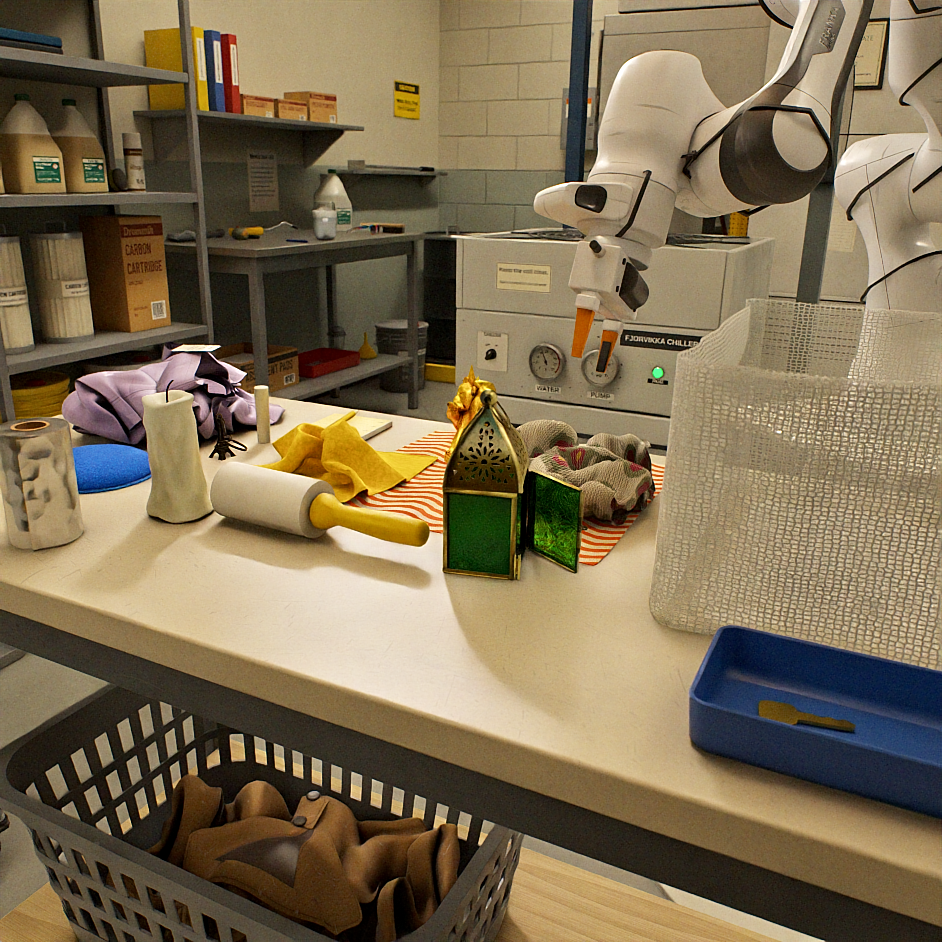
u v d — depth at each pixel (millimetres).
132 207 3457
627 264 812
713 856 500
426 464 953
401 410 4565
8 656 2139
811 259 2042
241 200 4006
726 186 801
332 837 1104
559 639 601
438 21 5277
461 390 970
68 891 990
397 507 833
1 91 2890
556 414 2226
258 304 3346
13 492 713
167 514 787
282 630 607
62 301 2861
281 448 953
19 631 759
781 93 752
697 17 2594
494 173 5407
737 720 462
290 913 971
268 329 4327
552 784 486
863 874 416
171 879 830
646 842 518
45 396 2789
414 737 524
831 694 530
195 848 1083
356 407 4611
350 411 1176
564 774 480
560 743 490
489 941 1047
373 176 4928
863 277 2538
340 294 4828
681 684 549
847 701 525
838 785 448
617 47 2721
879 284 1140
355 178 4638
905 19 1013
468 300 2247
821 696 531
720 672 549
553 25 4990
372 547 745
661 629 616
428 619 625
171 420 763
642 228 806
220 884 1063
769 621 629
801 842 426
